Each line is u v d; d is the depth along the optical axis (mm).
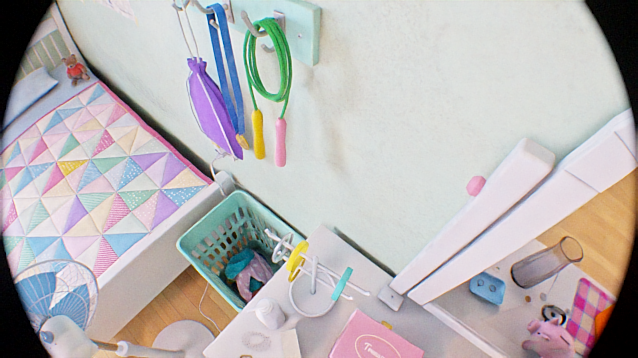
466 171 391
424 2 281
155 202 1175
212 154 1195
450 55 301
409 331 666
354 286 487
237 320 669
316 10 366
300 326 668
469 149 365
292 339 565
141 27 821
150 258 1046
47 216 1108
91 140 1369
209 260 1270
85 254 1026
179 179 1246
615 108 215
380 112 427
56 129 1413
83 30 1426
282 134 535
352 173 585
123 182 1227
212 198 1165
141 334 1308
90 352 559
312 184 745
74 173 1246
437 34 295
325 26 387
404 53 337
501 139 324
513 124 302
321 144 591
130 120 1451
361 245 794
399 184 509
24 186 1190
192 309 1397
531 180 274
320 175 683
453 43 290
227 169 1192
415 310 695
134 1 733
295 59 473
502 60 268
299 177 770
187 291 1448
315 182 726
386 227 638
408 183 491
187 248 1083
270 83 568
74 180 1223
